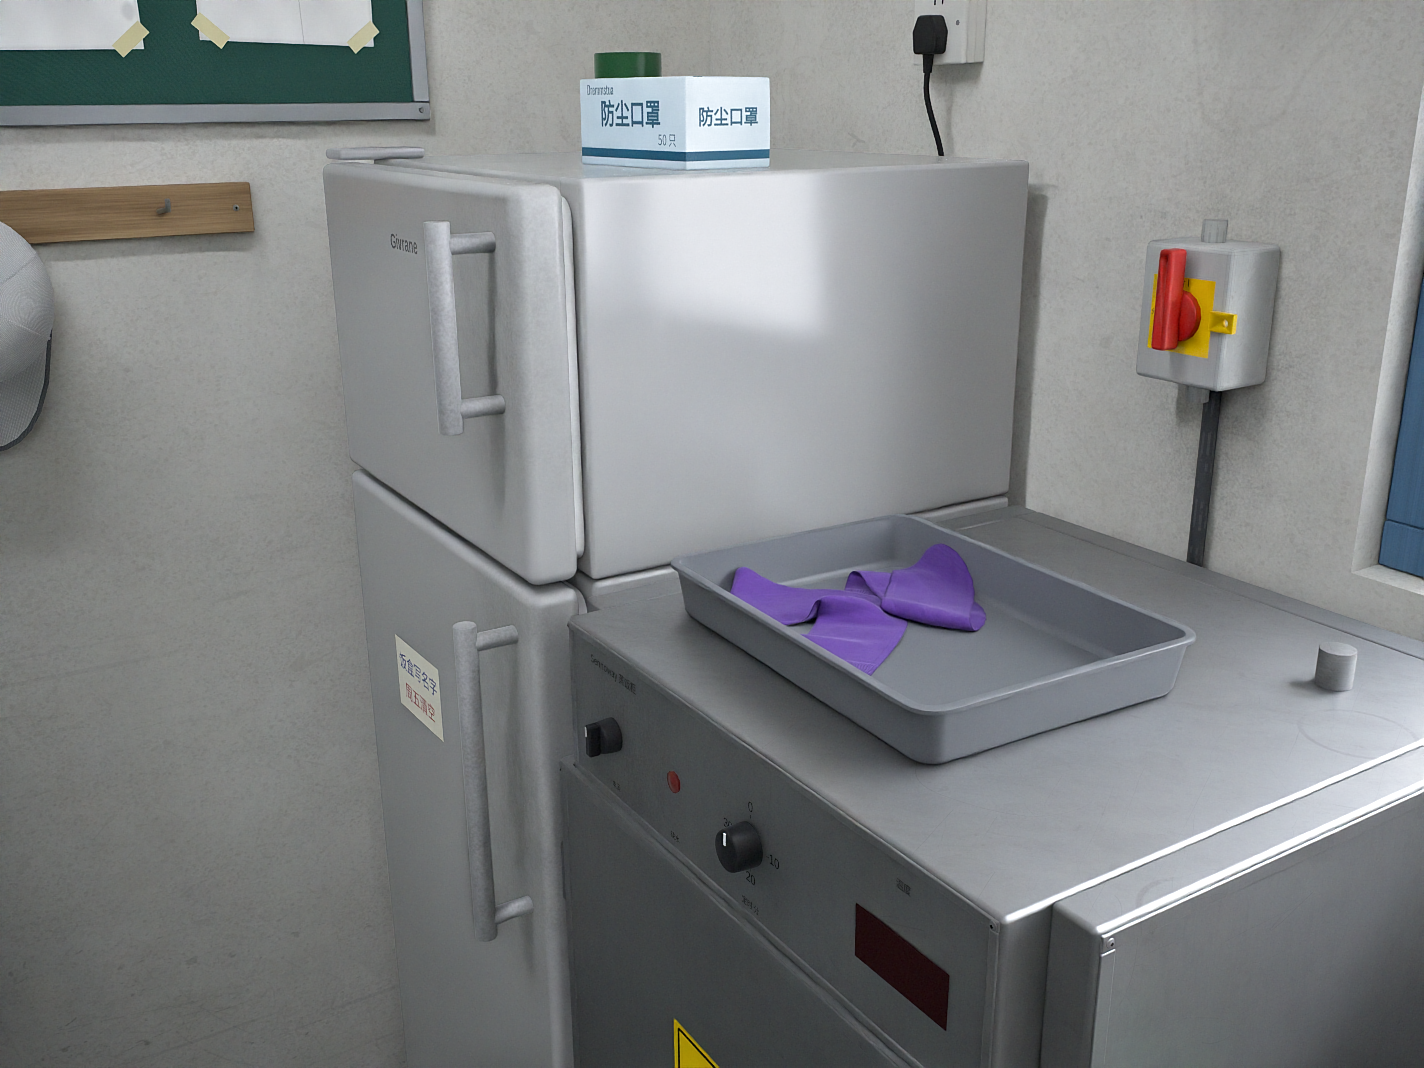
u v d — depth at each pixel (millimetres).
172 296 1661
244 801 1883
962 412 1470
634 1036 1228
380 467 1569
